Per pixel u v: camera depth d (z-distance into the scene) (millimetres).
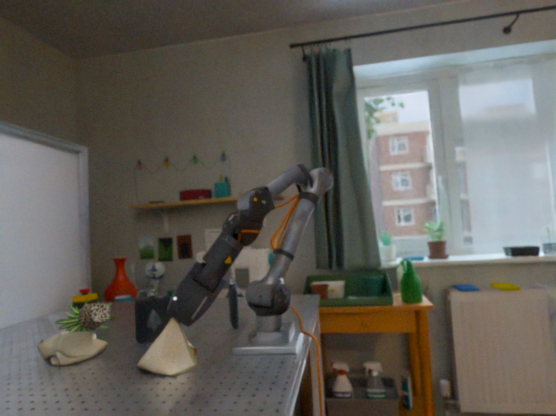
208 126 2289
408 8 2112
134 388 682
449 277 2000
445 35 2070
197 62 2325
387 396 1798
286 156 2193
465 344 1846
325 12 2101
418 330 1627
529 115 2071
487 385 1822
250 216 856
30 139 1426
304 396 2047
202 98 2306
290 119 2200
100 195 2394
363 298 1659
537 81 2177
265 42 2253
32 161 1432
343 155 1950
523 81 2080
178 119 2327
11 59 2001
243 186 2229
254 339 856
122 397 646
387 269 2058
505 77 2120
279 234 2175
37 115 2144
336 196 2043
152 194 2331
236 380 690
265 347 823
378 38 2135
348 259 1950
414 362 1945
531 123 2072
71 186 1633
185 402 612
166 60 2363
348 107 1985
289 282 2150
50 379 754
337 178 2044
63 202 1579
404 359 2018
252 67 2259
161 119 2347
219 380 695
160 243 2302
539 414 1891
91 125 2433
